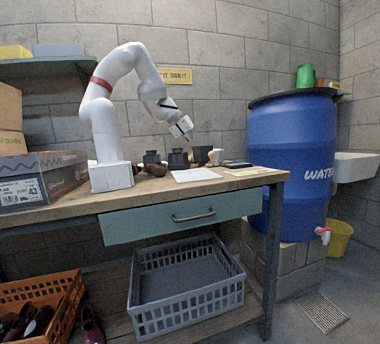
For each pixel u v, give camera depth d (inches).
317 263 36.13
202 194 17.42
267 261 24.48
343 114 51.29
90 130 33.76
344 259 44.87
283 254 31.97
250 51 40.09
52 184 15.25
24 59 23.10
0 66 22.78
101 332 23.65
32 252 35.01
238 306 27.45
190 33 35.27
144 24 32.35
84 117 18.85
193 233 46.16
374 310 29.88
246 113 43.31
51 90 30.20
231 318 25.85
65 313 26.31
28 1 25.64
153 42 33.61
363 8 39.38
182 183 18.32
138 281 32.80
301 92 26.00
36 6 26.26
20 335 22.71
